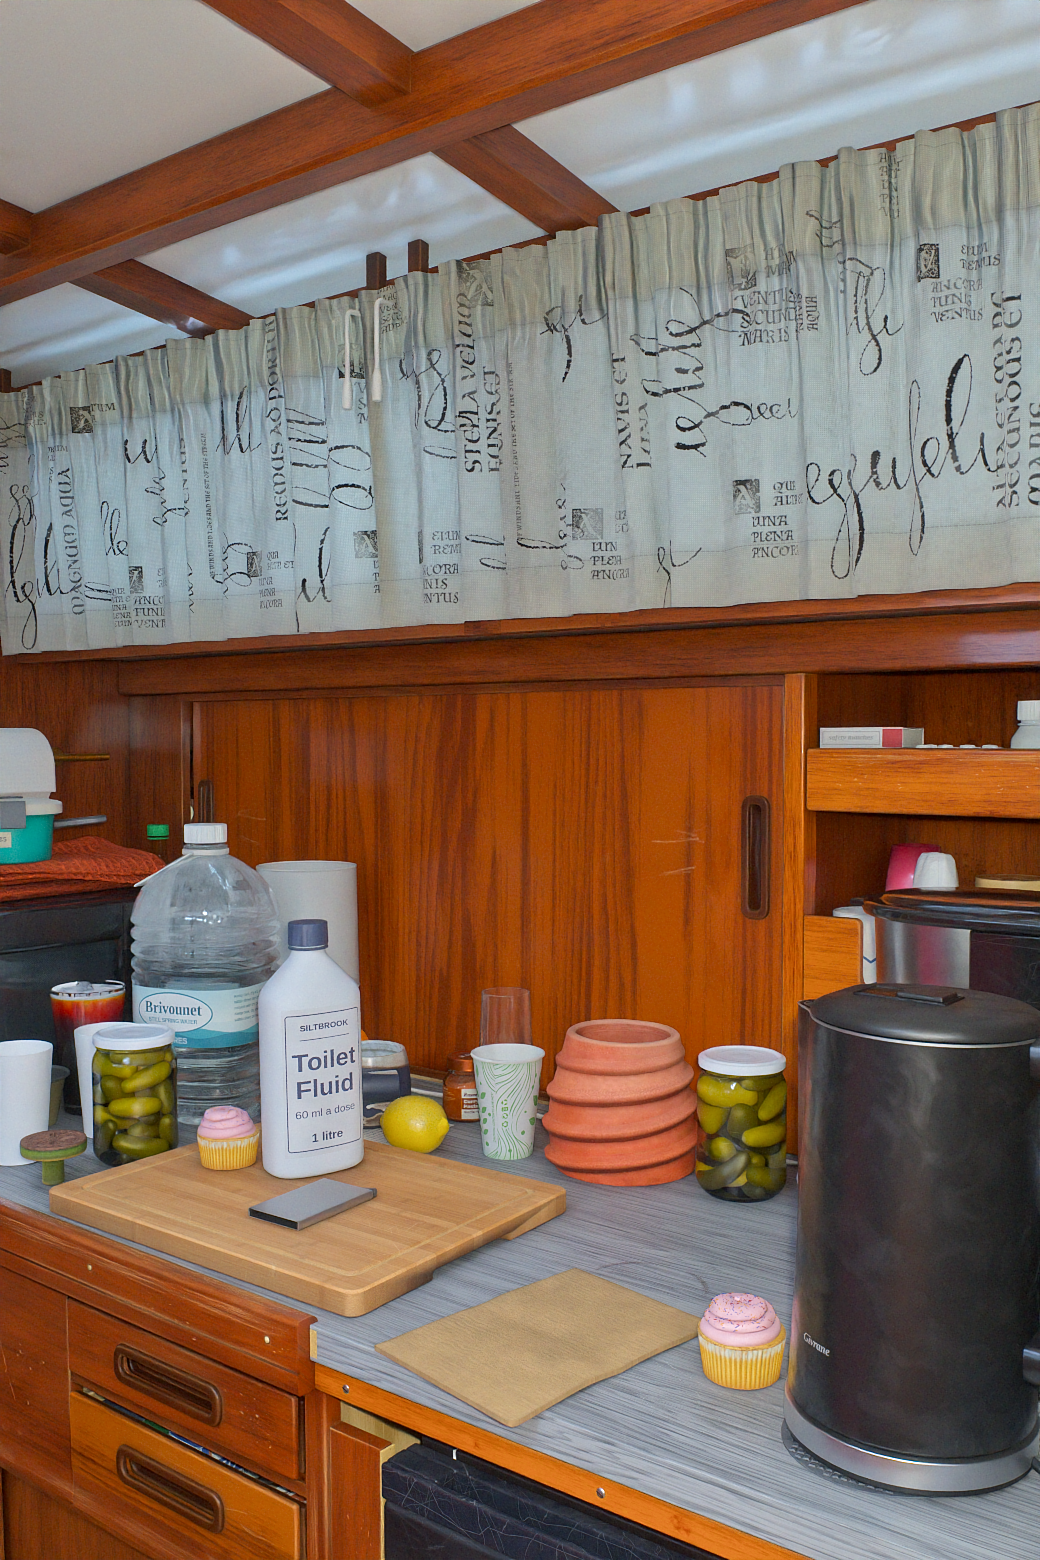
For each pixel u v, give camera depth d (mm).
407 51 1043
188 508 1584
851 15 967
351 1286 1032
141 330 1681
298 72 1088
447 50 1024
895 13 961
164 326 1663
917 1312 770
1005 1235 774
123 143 1218
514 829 1649
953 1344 767
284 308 1449
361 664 1765
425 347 1351
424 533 1375
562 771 1602
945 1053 767
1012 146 986
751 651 1418
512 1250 1162
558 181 1207
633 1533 900
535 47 973
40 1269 1211
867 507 1081
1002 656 1258
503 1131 1408
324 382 1427
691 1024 1504
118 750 2091
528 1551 898
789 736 1412
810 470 1108
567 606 1302
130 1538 1182
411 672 1712
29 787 1823
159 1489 1145
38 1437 1267
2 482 1807
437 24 1012
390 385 1394
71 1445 1219
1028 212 988
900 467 1091
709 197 1155
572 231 1233
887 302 1072
